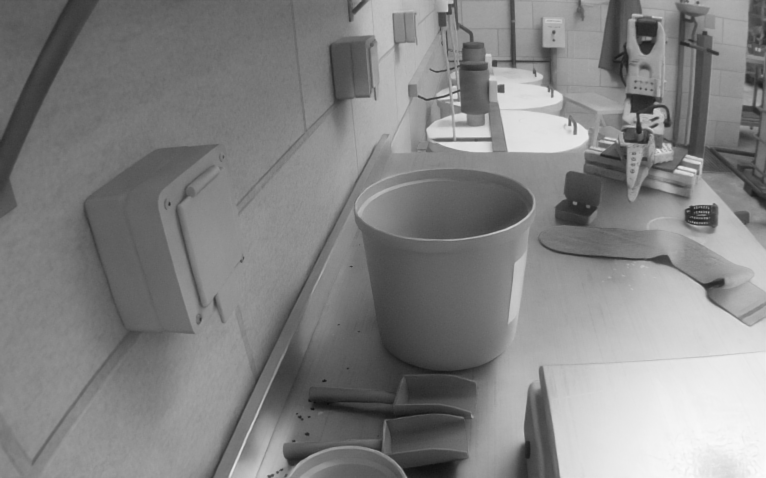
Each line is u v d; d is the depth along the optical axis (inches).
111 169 10.93
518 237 18.42
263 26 19.33
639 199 32.85
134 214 9.78
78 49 9.30
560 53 145.25
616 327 21.67
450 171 22.81
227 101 16.78
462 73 64.39
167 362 13.36
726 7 128.71
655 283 24.28
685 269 24.92
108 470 10.33
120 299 10.89
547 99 79.52
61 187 9.25
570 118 64.43
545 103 77.24
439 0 58.57
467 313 18.83
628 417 13.09
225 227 12.20
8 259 7.80
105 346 10.71
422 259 17.80
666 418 12.83
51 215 8.98
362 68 29.07
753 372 13.73
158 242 10.01
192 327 10.95
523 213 20.55
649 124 26.96
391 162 41.20
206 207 11.24
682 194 32.90
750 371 13.79
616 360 19.85
